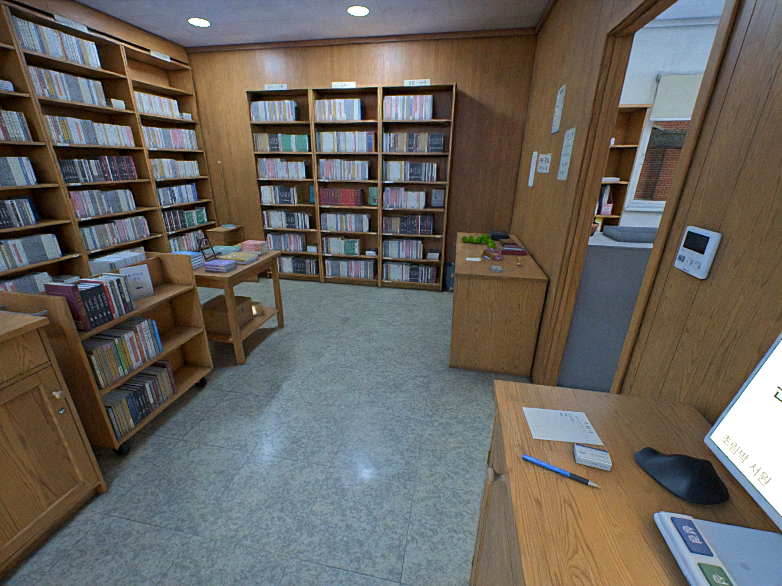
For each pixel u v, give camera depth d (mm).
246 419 2108
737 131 821
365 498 1621
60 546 1407
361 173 3913
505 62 3514
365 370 2616
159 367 2042
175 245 4146
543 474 676
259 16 3163
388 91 3756
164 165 3903
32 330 1295
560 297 2109
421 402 2273
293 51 3861
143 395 1893
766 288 713
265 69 3985
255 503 1592
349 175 3948
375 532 1472
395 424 2080
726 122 858
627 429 793
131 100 3441
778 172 707
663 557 535
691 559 499
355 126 3995
